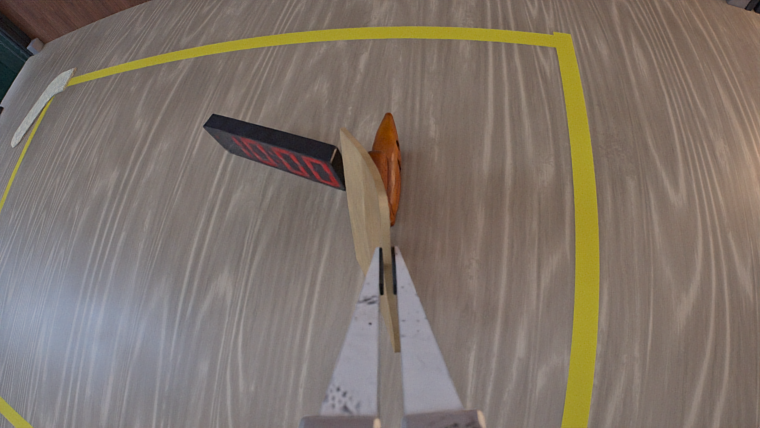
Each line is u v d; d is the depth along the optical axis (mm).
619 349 245
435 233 314
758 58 317
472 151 337
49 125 530
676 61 337
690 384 216
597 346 251
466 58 383
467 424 84
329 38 434
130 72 514
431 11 424
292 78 416
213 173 383
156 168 406
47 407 306
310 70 416
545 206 304
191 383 296
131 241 372
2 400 319
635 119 319
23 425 300
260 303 316
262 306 315
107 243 379
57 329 347
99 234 388
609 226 286
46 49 713
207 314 321
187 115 431
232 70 447
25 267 401
